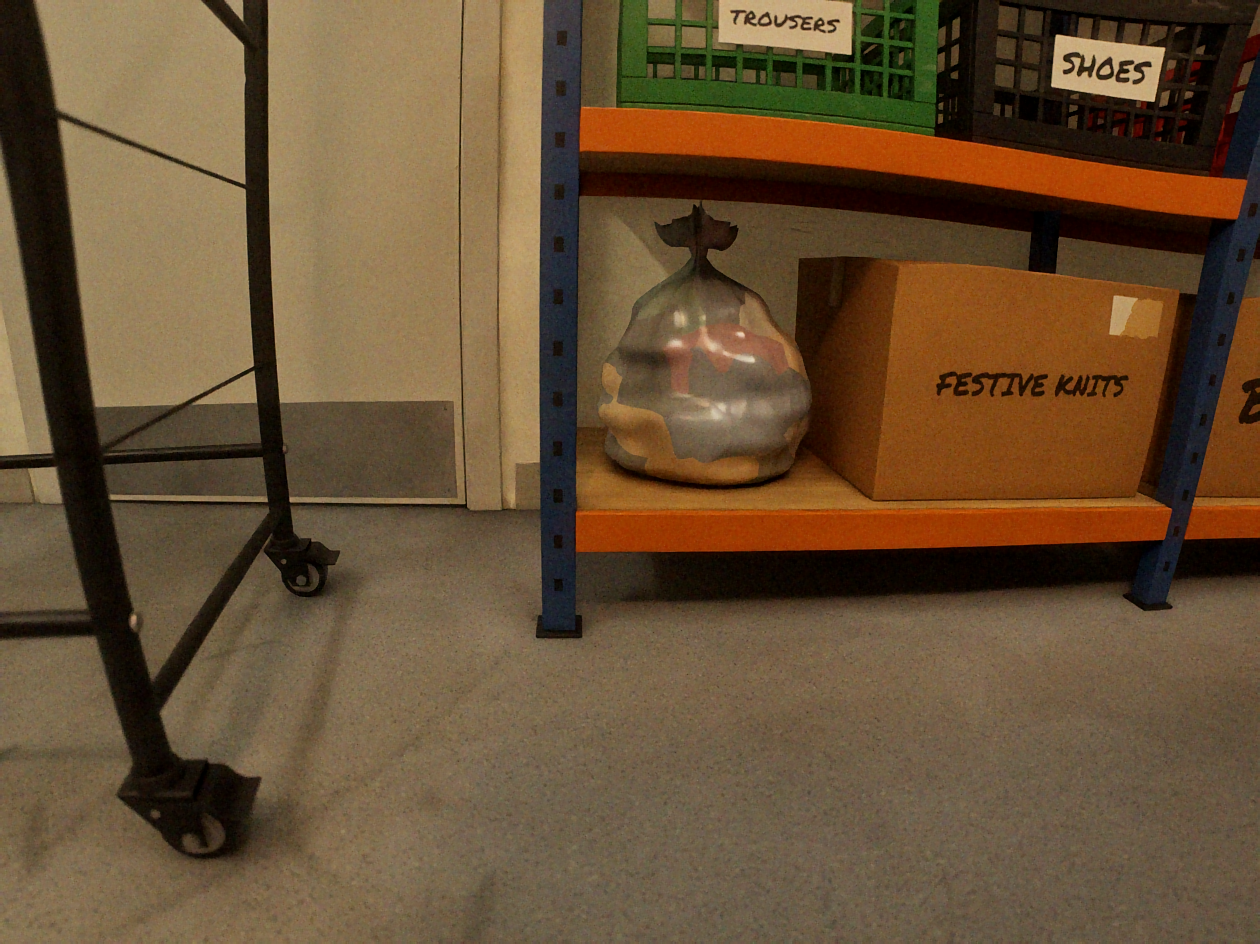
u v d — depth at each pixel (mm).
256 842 490
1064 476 859
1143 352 815
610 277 1179
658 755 630
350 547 1090
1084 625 848
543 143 685
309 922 424
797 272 1188
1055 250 1132
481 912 448
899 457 837
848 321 912
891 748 629
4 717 602
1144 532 848
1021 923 421
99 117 1043
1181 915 421
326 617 864
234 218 1113
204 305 1154
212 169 1085
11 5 301
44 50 318
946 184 959
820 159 698
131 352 1169
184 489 1249
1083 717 652
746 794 576
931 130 708
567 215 708
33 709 618
